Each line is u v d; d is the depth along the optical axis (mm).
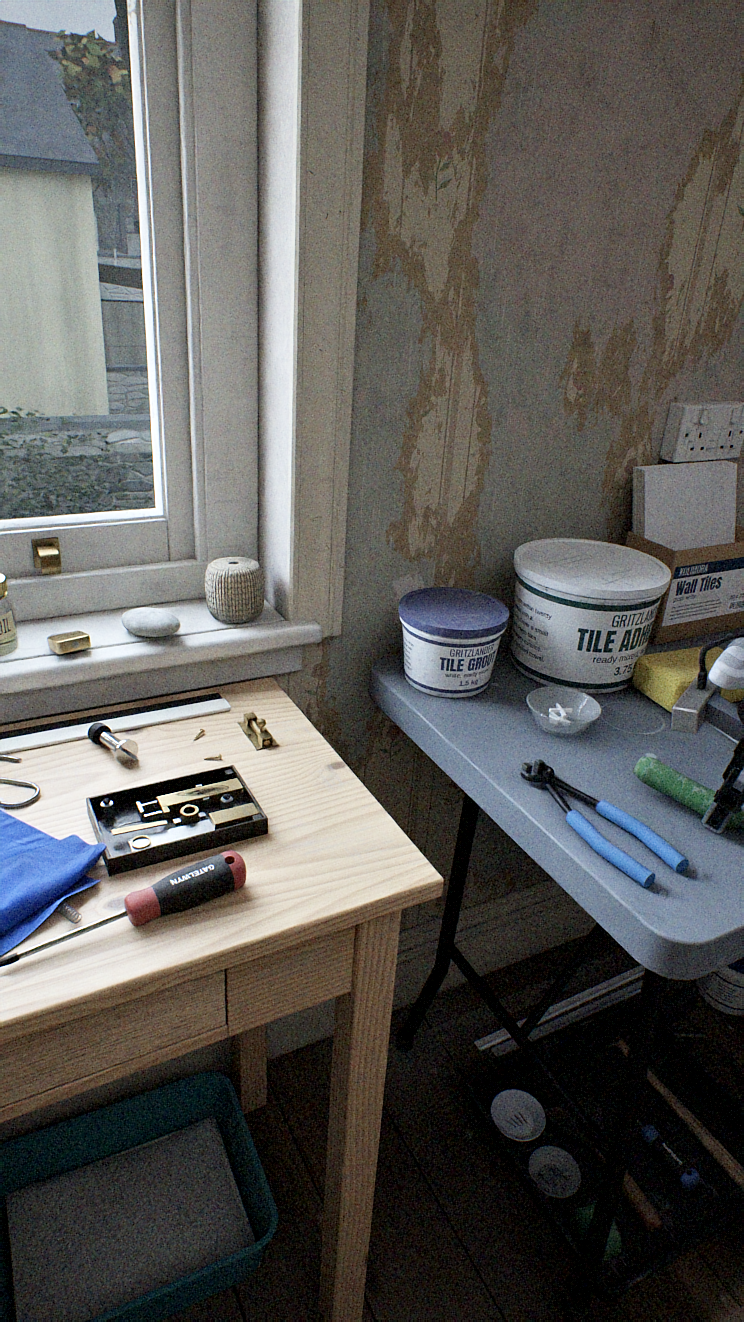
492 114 972
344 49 851
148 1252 1143
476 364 1101
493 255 1047
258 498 1148
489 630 1044
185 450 1094
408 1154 1329
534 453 1208
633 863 785
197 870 719
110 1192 1212
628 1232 1238
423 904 1517
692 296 1225
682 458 1305
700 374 1296
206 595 1093
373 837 822
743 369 1336
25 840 783
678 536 1309
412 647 1082
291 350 971
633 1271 1190
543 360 1148
